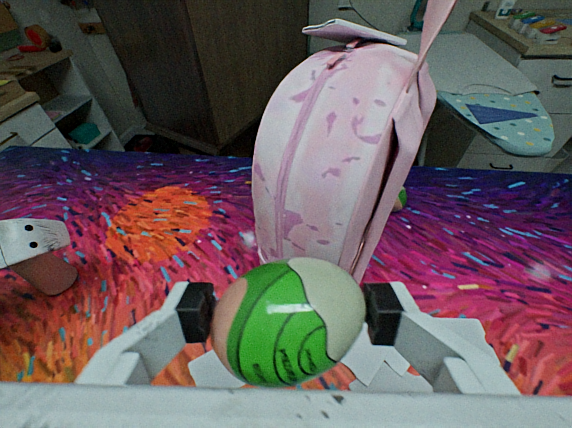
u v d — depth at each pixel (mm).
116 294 432
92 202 592
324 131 193
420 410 52
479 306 387
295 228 231
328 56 239
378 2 1446
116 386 60
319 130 195
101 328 395
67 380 350
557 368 330
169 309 91
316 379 335
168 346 90
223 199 575
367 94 190
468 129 1335
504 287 405
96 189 623
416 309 86
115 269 466
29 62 1325
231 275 445
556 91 1079
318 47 1661
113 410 54
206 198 581
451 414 51
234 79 903
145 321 86
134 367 71
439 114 1679
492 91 829
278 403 54
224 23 777
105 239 515
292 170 204
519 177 573
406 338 86
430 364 80
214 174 638
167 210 561
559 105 1115
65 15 1701
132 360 72
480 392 61
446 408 52
